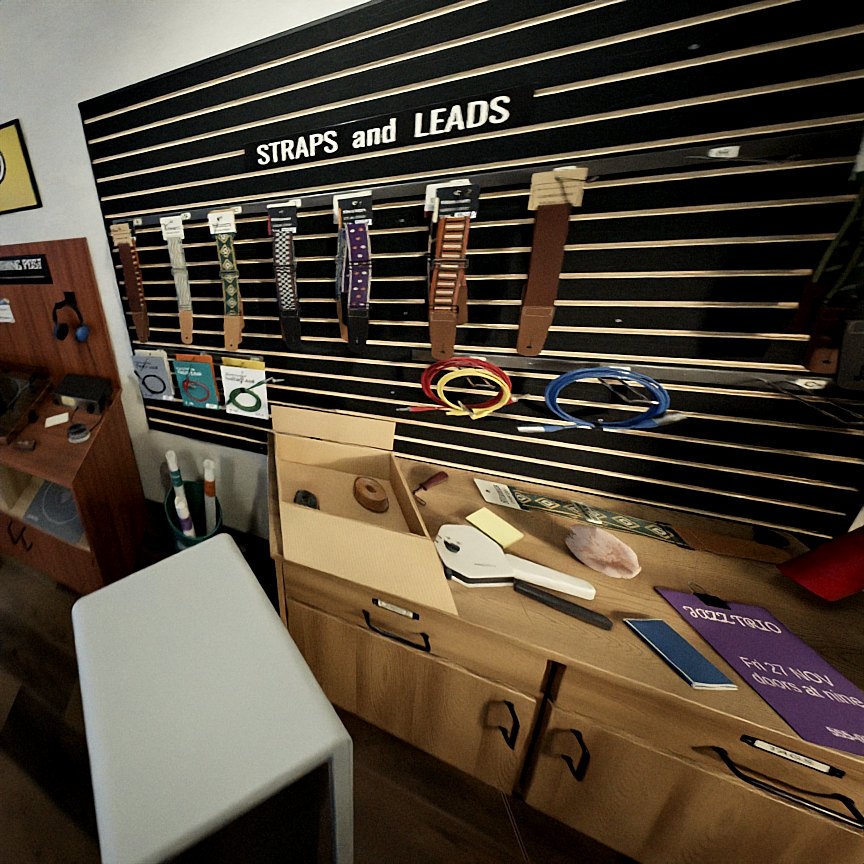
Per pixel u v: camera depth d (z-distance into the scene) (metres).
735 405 0.744
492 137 0.771
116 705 0.707
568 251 0.779
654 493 0.858
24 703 1.299
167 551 1.673
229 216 1.010
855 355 0.585
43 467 1.293
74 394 1.548
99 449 1.421
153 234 1.256
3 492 1.541
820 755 0.549
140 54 1.074
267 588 1.456
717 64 0.611
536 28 0.689
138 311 1.286
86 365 1.679
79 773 1.122
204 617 0.805
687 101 0.646
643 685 0.634
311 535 0.885
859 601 0.666
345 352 1.086
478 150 0.789
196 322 1.303
